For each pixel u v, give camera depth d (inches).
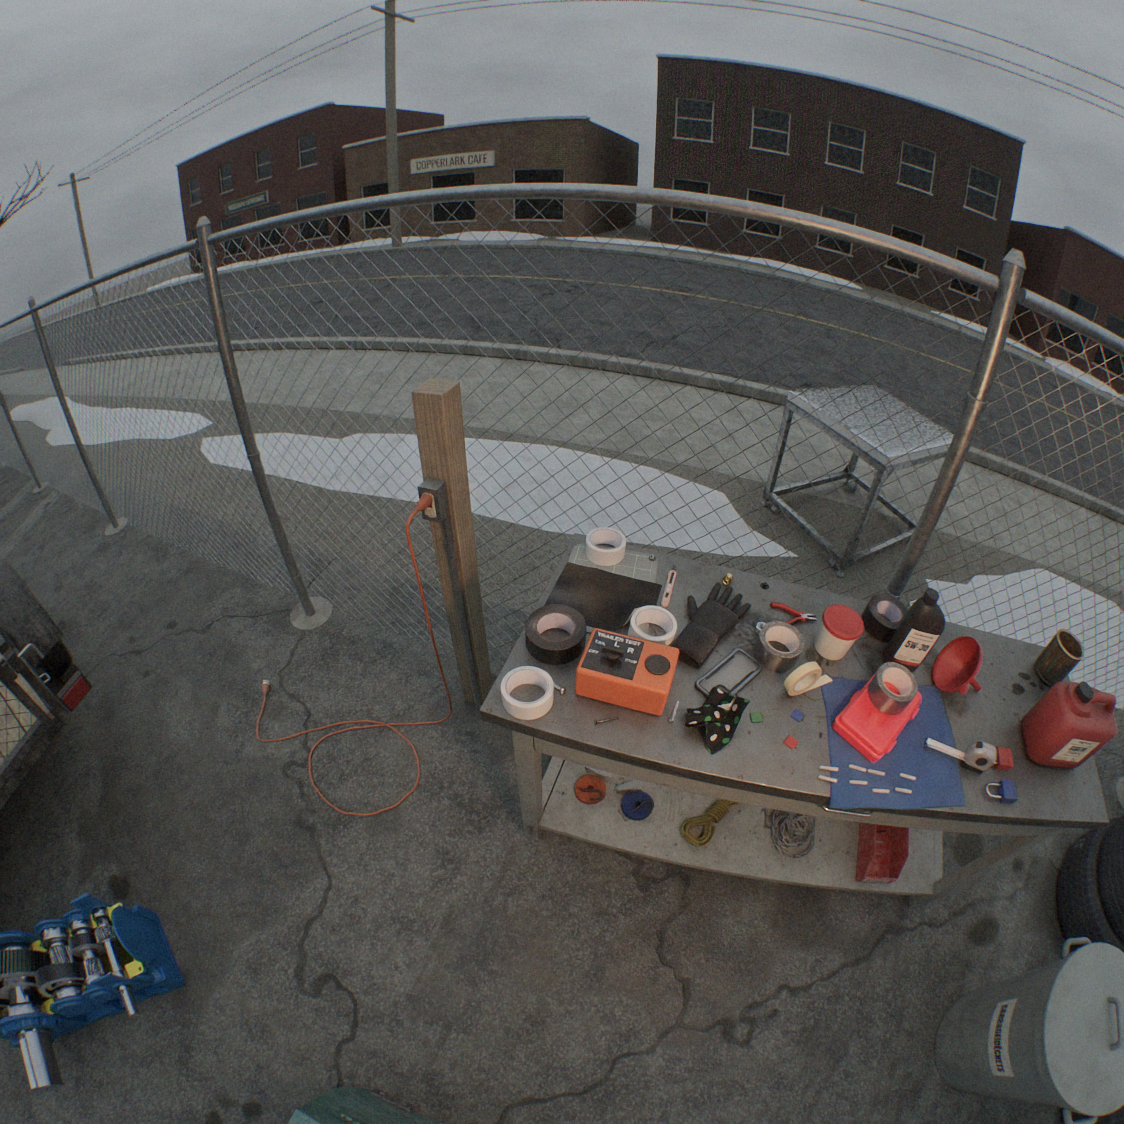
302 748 71.94
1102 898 33.12
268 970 44.03
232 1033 35.58
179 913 47.00
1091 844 41.27
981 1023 27.31
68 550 107.48
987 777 31.22
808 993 42.84
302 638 89.26
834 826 56.01
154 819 57.49
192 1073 29.31
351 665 85.25
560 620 45.28
